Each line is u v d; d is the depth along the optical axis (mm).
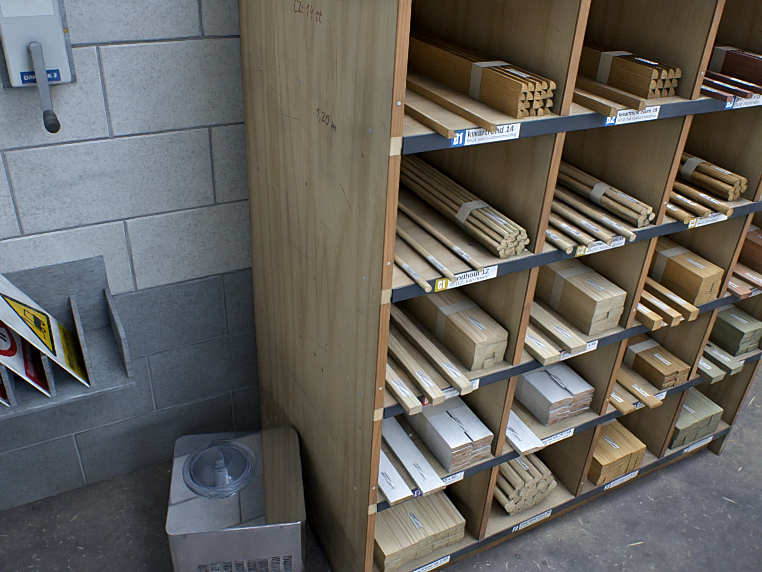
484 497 1593
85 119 1435
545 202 1190
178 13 1420
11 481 1781
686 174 1575
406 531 1592
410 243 1239
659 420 1902
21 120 1376
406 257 1209
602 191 1422
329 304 1338
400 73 929
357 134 1068
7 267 1507
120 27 1380
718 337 1920
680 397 1818
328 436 1518
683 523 1901
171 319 1775
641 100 1221
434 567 1621
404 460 1477
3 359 1377
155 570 1691
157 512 1845
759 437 2220
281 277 1584
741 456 2140
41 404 1439
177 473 1579
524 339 1353
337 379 1387
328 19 1075
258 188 1601
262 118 1468
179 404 1929
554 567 1759
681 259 1640
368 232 1107
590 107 1151
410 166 1444
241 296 1844
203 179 1628
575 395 1601
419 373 1314
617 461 1823
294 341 1598
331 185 1204
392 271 1098
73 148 1452
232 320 1869
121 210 1569
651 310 1572
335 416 1447
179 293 1749
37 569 1672
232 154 1633
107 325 1691
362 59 1001
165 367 1839
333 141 1157
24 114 1373
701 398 2044
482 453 1492
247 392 2021
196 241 1700
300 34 1188
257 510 1501
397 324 1468
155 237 1642
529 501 1738
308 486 1756
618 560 1786
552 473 1868
